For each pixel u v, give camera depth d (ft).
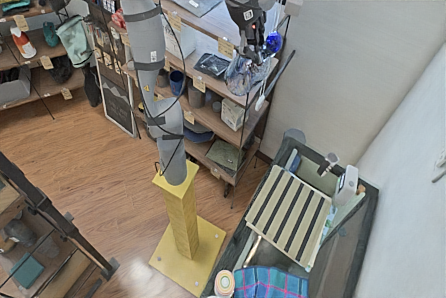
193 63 4.048
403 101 3.594
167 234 5.454
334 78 4.123
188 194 3.524
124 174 6.213
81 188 5.984
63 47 6.095
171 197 3.428
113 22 4.538
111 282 4.976
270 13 3.472
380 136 3.966
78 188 5.981
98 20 5.363
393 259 1.921
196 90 4.423
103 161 6.382
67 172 6.189
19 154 6.406
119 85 6.046
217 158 5.343
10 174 2.492
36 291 3.515
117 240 5.395
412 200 2.046
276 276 2.256
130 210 5.746
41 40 6.205
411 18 3.090
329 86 4.257
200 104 4.635
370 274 2.179
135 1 1.894
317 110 4.679
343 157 4.952
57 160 6.353
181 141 2.637
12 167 2.482
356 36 3.569
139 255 5.253
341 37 3.695
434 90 2.647
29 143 6.587
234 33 3.205
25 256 3.691
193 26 3.310
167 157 2.761
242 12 1.516
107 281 4.983
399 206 2.225
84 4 6.654
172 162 2.829
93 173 6.199
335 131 4.710
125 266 5.135
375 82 3.776
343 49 3.776
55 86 6.663
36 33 6.342
